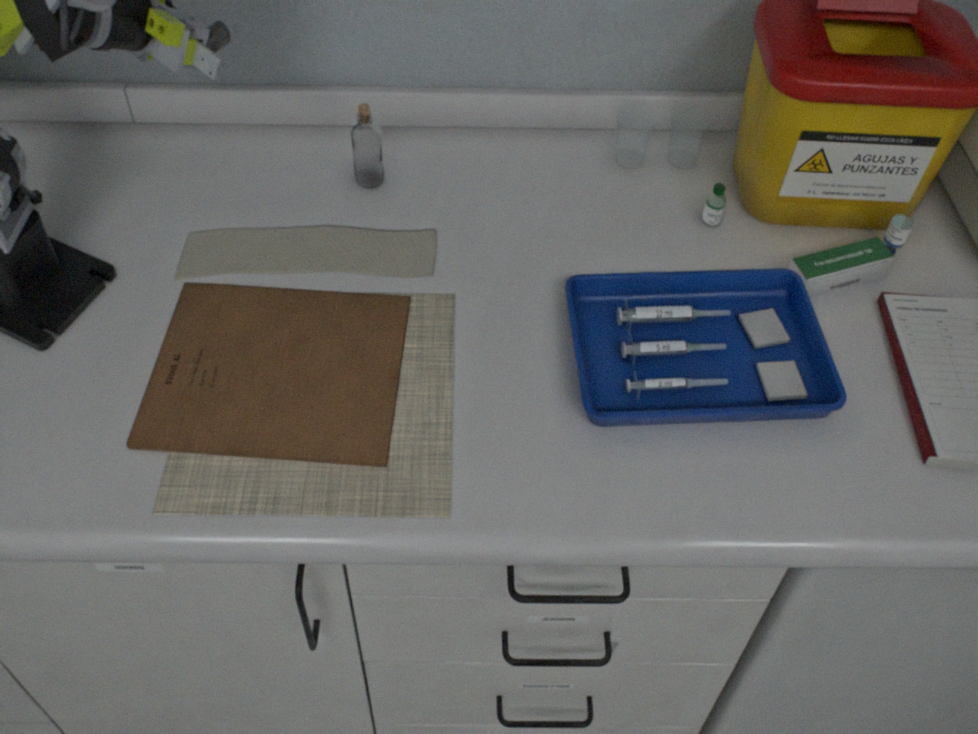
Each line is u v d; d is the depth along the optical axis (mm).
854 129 973
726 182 1140
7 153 888
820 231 1084
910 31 1061
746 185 1084
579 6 1097
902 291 1023
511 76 1167
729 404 915
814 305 1007
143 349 951
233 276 1021
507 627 1018
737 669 1122
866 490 855
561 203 1109
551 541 819
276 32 1122
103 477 851
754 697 1119
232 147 1168
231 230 1068
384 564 913
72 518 823
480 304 1000
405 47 1137
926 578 897
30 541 814
